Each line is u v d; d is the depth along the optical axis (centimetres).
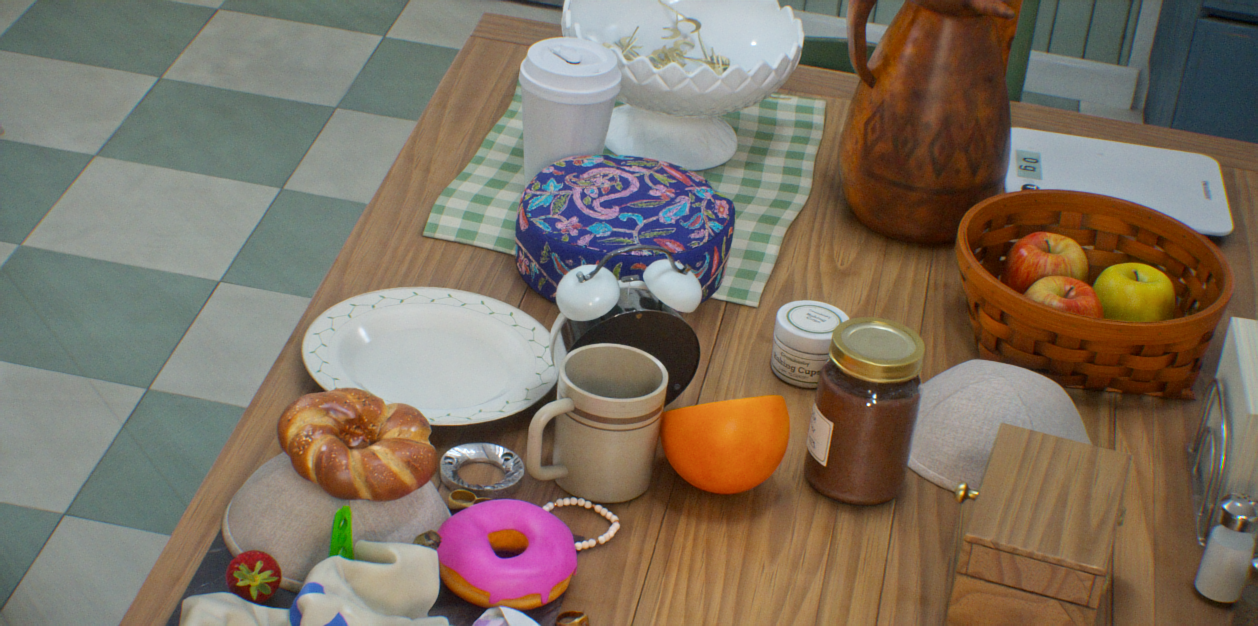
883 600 179.7
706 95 225.7
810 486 191.5
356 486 171.9
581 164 218.3
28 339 337.5
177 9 435.5
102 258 358.2
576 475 185.6
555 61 221.6
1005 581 170.2
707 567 181.0
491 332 204.2
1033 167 240.0
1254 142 376.1
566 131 221.5
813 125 246.3
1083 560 167.9
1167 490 196.1
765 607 177.5
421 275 213.5
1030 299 203.3
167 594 171.7
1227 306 208.5
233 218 372.3
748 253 222.2
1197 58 371.3
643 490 187.6
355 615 159.0
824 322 203.2
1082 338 202.3
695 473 185.3
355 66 422.5
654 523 185.1
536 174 225.5
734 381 203.7
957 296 220.0
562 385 183.6
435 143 235.4
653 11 243.7
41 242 360.4
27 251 357.8
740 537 184.7
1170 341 203.2
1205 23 368.3
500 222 222.7
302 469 172.9
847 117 227.2
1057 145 245.0
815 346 201.3
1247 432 183.8
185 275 356.4
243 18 435.0
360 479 172.0
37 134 389.4
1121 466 178.6
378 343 202.2
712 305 214.1
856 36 219.4
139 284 352.9
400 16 442.5
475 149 235.1
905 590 181.0
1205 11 369.4
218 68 416.6
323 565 163.6
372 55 427.2
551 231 209.2
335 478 171.6
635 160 220.1
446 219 221.9
